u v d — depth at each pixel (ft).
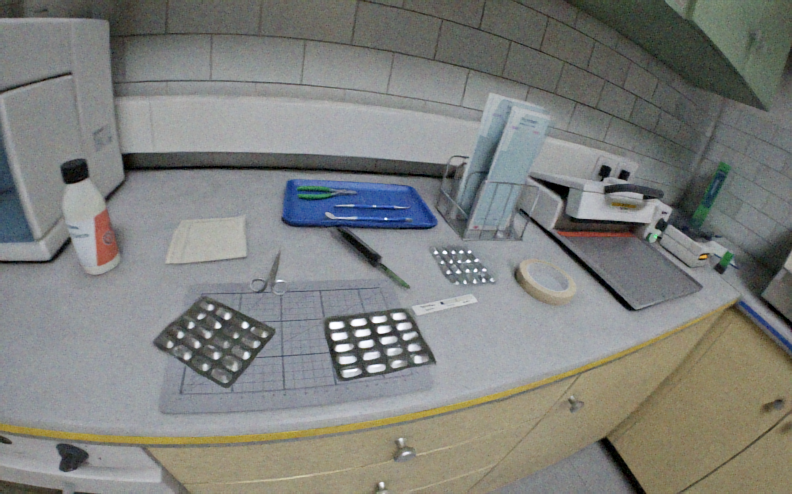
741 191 3.517
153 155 2.010
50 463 0.718
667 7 1.477
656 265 2.097
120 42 1.507
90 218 0.969
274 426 0.817
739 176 3.528
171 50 1.680
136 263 1.207
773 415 1.724
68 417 0.600
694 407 2.533
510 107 1.765
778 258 2.990
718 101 3.533
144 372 0.817
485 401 1.113
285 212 1.732
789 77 2.538
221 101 1.800
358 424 0.926
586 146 3.196
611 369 1.678
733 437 2.049
